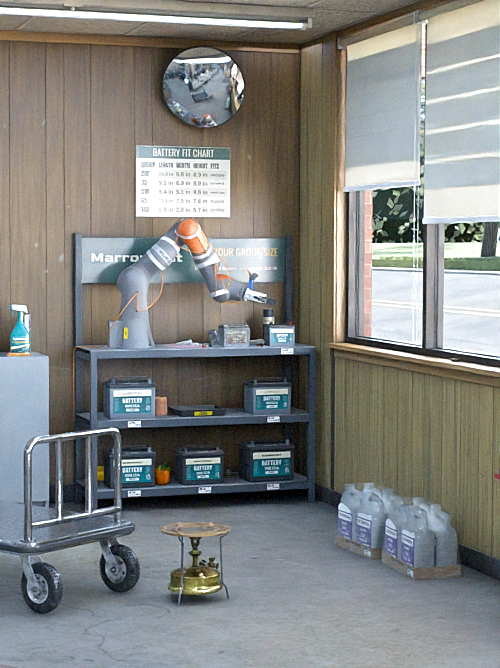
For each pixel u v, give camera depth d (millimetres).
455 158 7062
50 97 8451
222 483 8466
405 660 5337
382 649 5482
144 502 8613
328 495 8548
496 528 6649
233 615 5980
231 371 8873
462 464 6958
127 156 8607
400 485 7622
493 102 6699
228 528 6232
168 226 8705
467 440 6906
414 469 7460
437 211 7251
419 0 7309
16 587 6457
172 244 8370
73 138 8504
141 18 7303
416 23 7369
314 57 8681
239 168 8821
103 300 8608
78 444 8560
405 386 7547
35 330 8495
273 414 8528
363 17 7902
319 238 8646
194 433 8822
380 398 7847
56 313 8527
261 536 7614
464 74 6967
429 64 7324
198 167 8739
